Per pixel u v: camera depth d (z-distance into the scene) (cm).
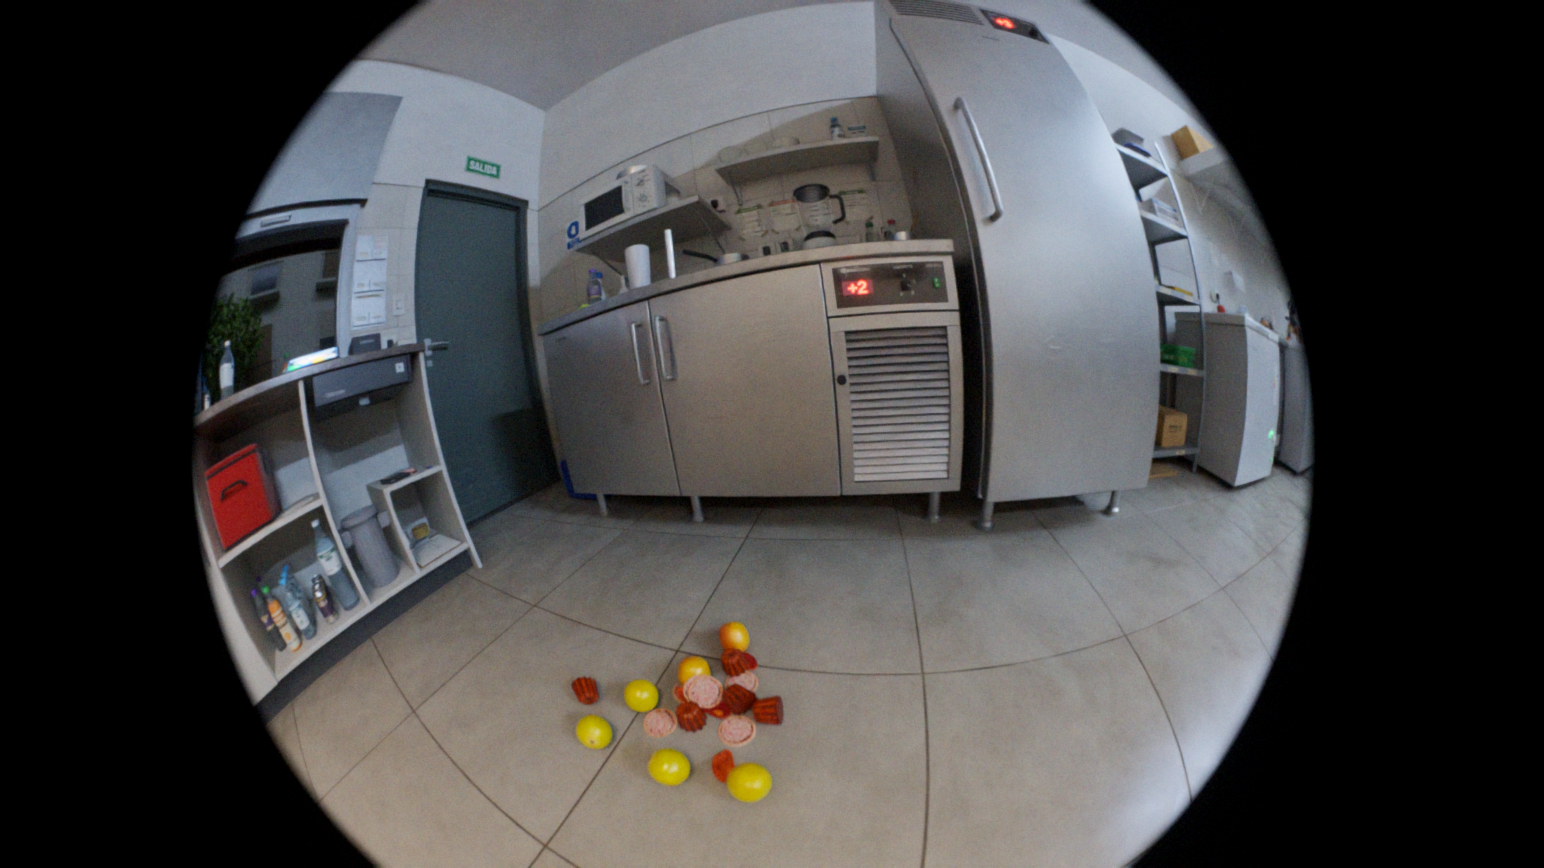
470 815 18.2
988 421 77.5
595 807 29.0
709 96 120.6
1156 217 45.5
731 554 104.8
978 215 59.7
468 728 37.2
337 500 66.2
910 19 35.5
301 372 32.0
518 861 13.8
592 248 134.0
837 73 99.4
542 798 28.0
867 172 119.7
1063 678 35.9
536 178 159.7
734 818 29.4
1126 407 58.2
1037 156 45.9
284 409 36.0
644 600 85.2
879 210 124.9
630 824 27.1
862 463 99.4
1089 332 57.9
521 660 60.4
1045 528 82.8
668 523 131.8
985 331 71.9
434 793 18.2
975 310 75.7
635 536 123.3
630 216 119.6
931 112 56.0
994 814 19.3
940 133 58.0
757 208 139.6
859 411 95.7
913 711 43.3
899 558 88.9
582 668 60.4
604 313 107.0
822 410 96.4
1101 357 58.2
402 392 91.6
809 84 106.3
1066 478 70.8
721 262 126.5
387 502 67.6
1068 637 43.8
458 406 143.3
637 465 121.0
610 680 57.6
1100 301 53.7
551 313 190.4
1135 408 56.8
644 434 116.1
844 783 33.3
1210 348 48.6
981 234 61.2
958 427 86.6
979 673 46.1
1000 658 47.4
